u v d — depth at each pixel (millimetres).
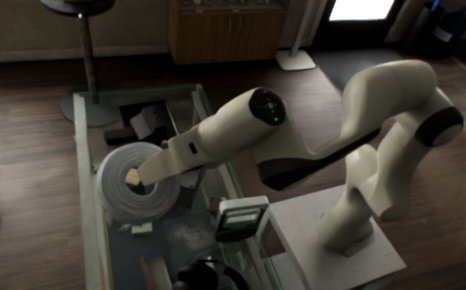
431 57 3871
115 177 731
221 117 608
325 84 3275
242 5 2848
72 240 1986
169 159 670
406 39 3794
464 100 3423
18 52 2836
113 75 2941
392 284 2084
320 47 3682
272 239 2165
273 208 1391
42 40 2828
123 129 1228
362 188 1083
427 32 3644
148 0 2835
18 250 1909
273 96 597
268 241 2152
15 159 2278
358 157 1110
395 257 1326
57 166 2288
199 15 2704
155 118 1226
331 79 3333
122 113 1333
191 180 1052
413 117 797
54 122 2524
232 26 2858
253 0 2930
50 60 2952
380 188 1019
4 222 1998
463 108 3335
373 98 692
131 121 1254
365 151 1112
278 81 3204
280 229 1339
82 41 2271
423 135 785
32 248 1926
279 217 1368
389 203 1009
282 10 2922
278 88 3138
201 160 641
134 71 3012
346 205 1171
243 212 947
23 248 1919
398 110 723
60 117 2562
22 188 2152
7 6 2572
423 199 2541
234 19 2816
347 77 3391
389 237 2292
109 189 718
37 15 2677
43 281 1825
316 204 1433
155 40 3114
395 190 1003
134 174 1157
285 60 3412
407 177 995
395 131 949
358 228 1215
